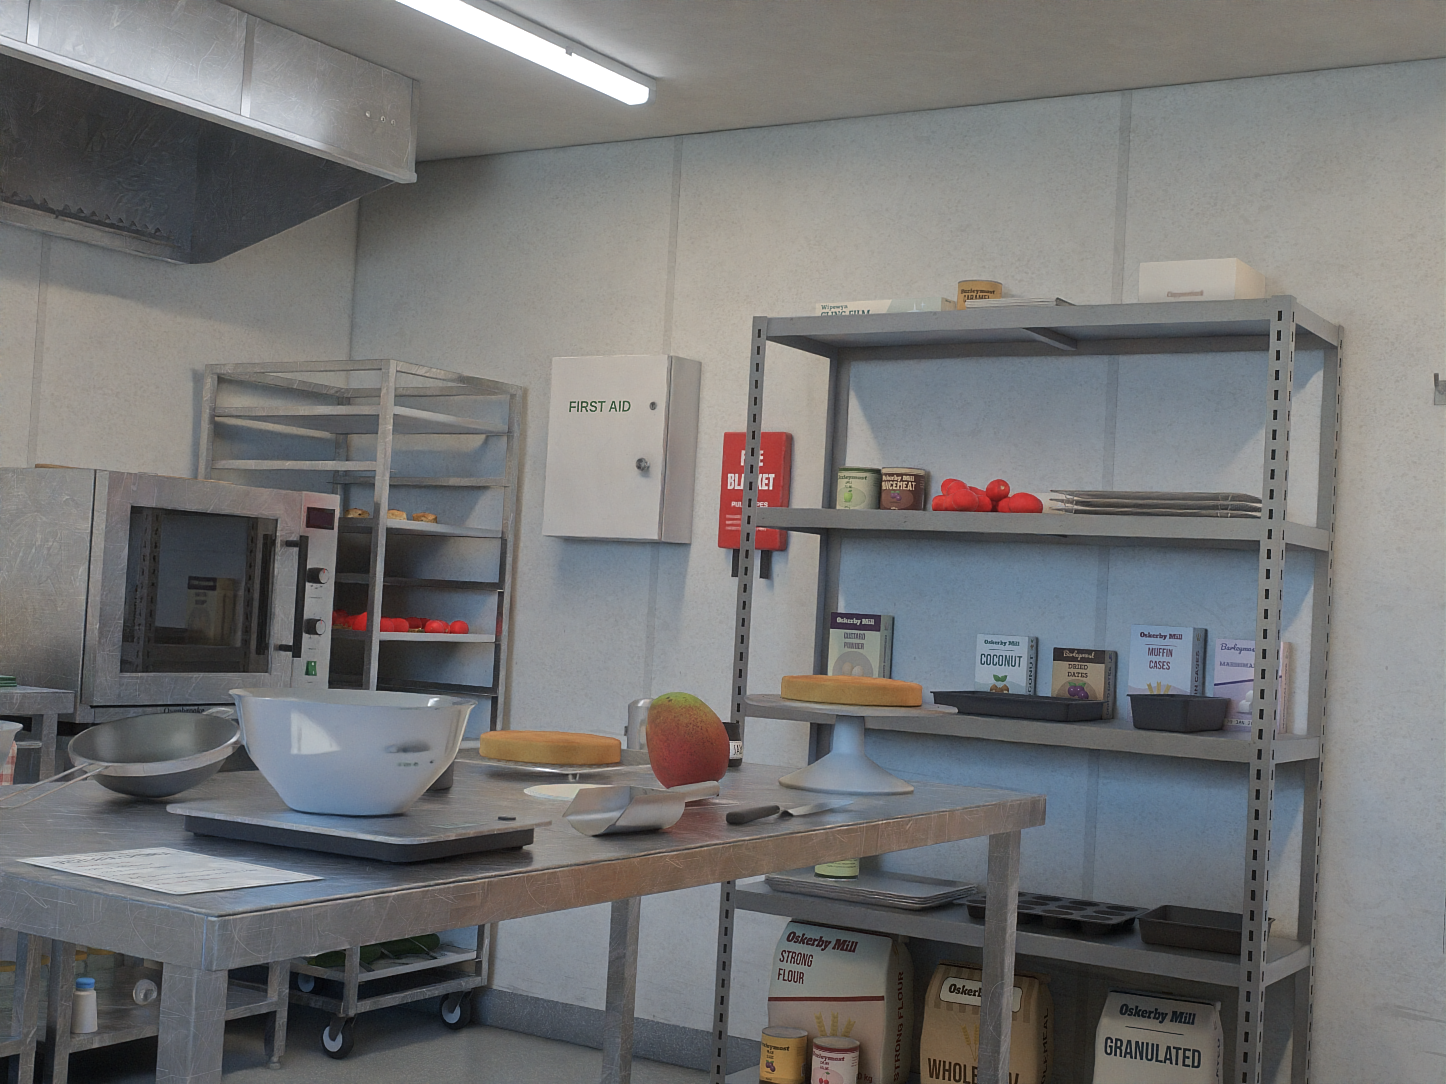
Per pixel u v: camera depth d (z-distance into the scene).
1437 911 3.780
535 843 1.889
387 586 5.304
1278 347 3.611
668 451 4.672
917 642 4.423
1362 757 3.874
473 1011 5.052
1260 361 4.033
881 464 4.501
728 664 4.694
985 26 3.838
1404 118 3.904
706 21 3.908
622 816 1.963
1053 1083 4.184
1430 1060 3.770
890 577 4.470
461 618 5.155
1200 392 4.099
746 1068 4.597
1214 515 3.832
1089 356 4.239
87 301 4.649
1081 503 3.969
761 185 4.725
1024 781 4.262
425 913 1.599
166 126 4.788
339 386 5.400
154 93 3.804
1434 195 3.863
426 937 4.927
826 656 4.544
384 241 5.386
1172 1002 3.857
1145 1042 3.820
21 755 4.525
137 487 3.983
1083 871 4.174
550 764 2.591
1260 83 4.069
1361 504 3.905
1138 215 4.197
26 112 4.434
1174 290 3.830
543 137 4.974
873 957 4.167
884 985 4.136
